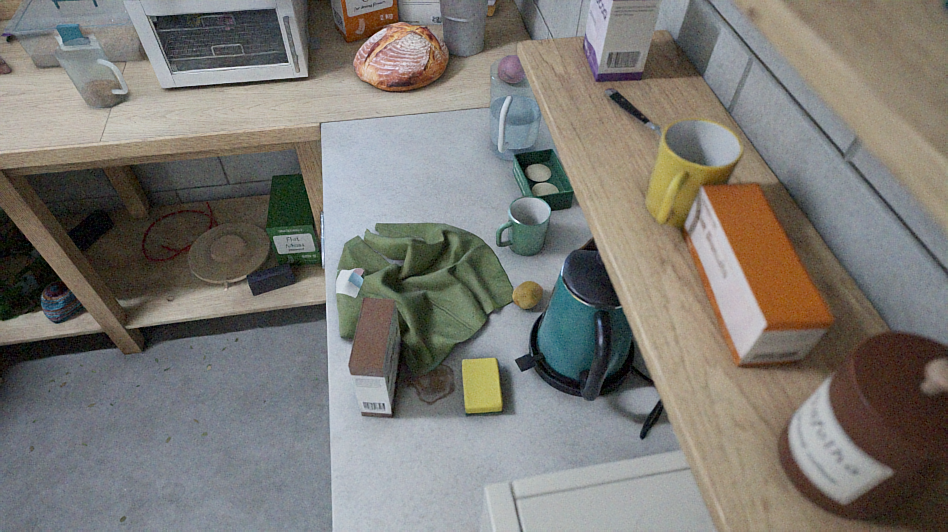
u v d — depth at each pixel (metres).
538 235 1.137
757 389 0.535
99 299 1.823
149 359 2.046
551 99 0.810
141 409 1.929
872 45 0.301
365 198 1.281
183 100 1.490
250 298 2.034
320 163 1.578
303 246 2.060
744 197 0.592
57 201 2.236
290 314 2.175
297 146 1.524
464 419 0.962
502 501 0.632
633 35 0.788
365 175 1.328
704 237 0.601
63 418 1.905
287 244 2.042
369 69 1.503
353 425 0.952
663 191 0.634
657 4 0.758
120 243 2.181
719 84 0.818
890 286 0.578
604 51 0.802
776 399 0.530
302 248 2.067
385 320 0.888
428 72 1.511
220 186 2.316
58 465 1.810
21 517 1.714
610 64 0.818
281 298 2.037
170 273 2.097
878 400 0.389
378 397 0.908
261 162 2.263
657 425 0.962
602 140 0.756
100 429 1.884
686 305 0.593
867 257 0.601
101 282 1.840
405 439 0.938
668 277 0.616
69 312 1.950
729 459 0.494
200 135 1.404
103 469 1.804
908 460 0.384
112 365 2.029
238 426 1.897
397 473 0.904
